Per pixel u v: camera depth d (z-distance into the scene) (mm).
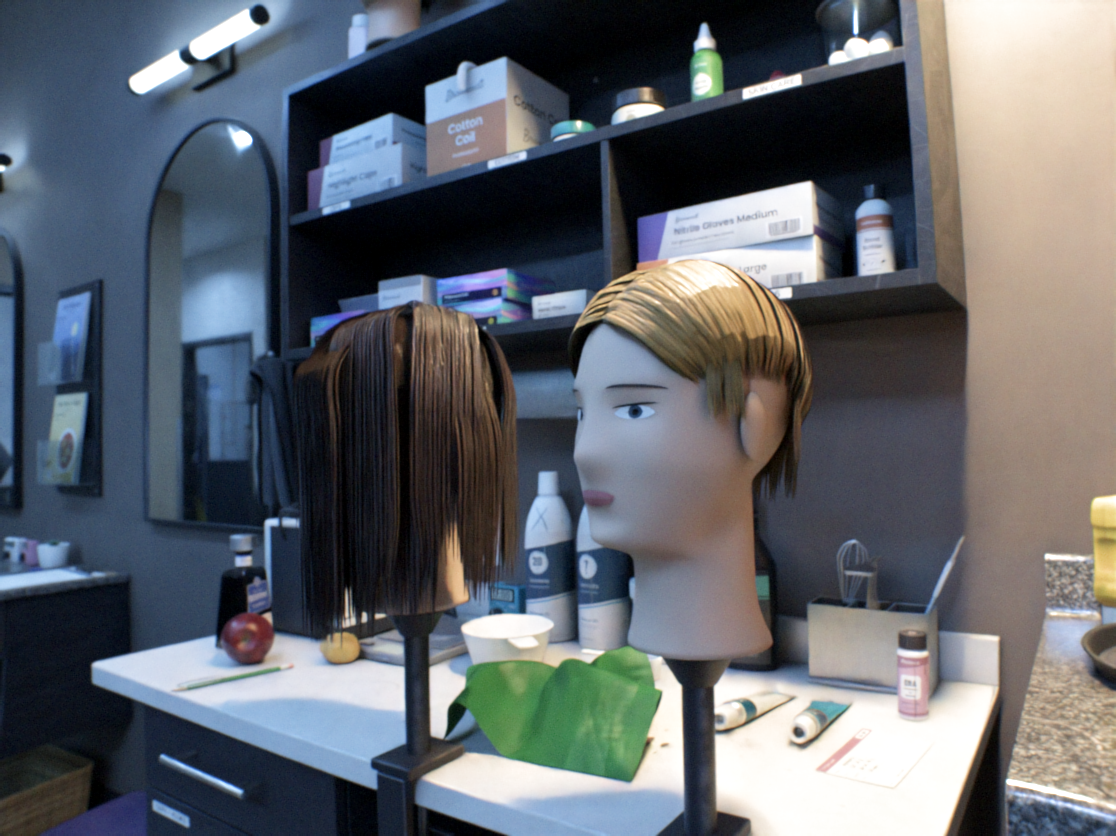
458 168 1182
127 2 2267
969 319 987
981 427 976
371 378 692
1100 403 902
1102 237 903
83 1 2424
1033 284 945
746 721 855
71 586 2027
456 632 1217
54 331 2397
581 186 1228
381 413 687
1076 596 891
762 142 1059
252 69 1884
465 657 1147
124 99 2260
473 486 716
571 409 1330
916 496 1019
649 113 1077
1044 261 938
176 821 1106
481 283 1197
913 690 841
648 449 531
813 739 805
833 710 855
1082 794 457
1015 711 943
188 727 1089
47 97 2566
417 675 766
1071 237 922
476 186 1217
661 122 987
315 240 1460
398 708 935
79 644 2043
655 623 574
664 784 712
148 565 2107
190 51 1895
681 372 530
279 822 968
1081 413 913
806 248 920
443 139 1247
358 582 697
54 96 2536
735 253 969
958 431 992
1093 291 908
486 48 1272
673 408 532
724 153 1098
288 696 983
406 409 703
